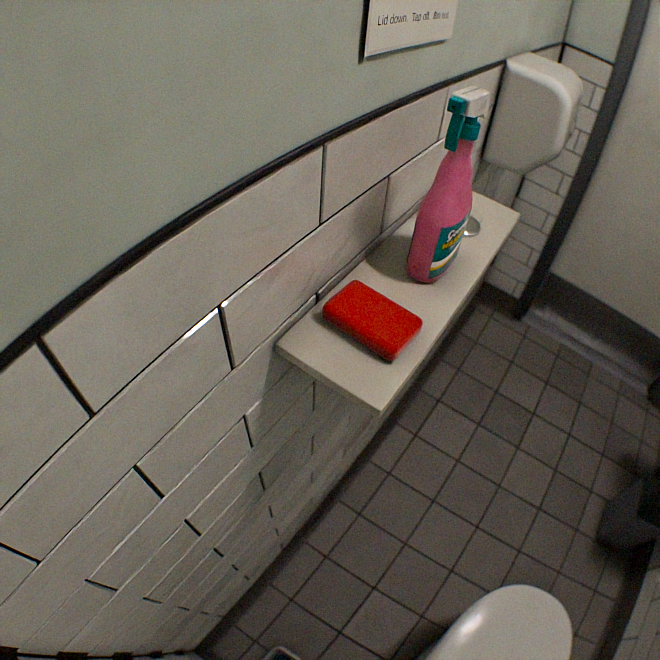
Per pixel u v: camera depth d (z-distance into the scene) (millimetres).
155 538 489
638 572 1226
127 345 305
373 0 315
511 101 755
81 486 321
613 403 1828
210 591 826
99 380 293
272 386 580
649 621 936
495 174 1137
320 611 1233
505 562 1358
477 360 1950
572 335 2047
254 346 479
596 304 1849
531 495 1533
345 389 481
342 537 1414
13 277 195
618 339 1870
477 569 1344
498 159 862
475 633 833
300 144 367
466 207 531
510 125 792
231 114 280
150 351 332
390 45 380
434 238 532
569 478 1581
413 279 600
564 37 1171
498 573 1331
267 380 553
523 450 1664
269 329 490
